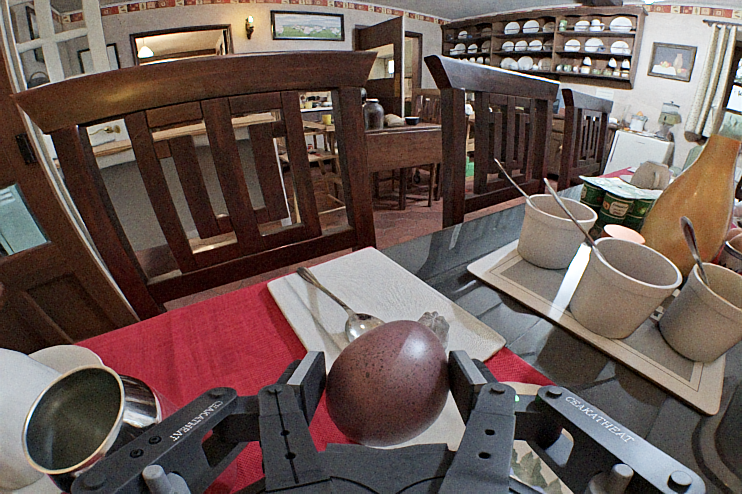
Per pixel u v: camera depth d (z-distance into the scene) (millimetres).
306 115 3003
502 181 666
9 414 87
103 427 102
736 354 188
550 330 256
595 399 184
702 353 176
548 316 260
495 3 2669
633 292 188
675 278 190
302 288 298
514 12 2819
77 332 767
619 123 2527
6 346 590
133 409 81
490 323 270
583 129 899
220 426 75
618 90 2371
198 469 57
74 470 52
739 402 143
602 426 57
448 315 261
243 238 402
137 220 1357
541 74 3020
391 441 101
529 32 2670
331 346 230
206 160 1358
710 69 1467
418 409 103
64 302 700
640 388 184
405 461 55
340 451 60
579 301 245
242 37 2487
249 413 78
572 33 2323
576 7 2201
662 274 212
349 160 432
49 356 176
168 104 276
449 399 175
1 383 93
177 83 270
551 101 651
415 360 115
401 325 140
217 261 394
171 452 50
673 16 1494
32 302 619
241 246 405
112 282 803
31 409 64
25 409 99
